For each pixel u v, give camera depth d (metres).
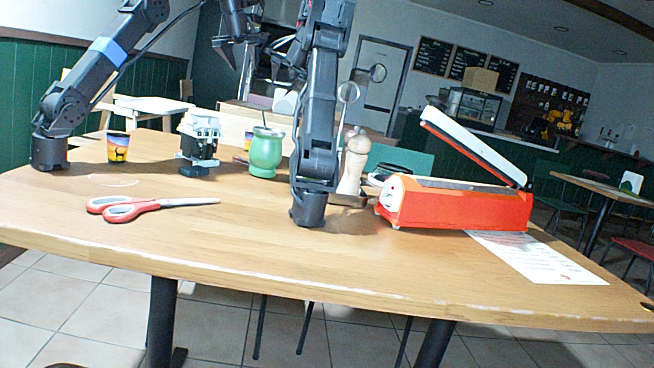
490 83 4.522
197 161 0.832
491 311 0.466
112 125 2.233
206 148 0.822
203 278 0.428
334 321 1.584
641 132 5.805
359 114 2.833
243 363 1.232
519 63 6.797
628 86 6.199
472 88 4.536
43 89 1.470
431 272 0.537
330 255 0.522
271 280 0.434
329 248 0.544
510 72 6.865
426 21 6.580
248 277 0.431
